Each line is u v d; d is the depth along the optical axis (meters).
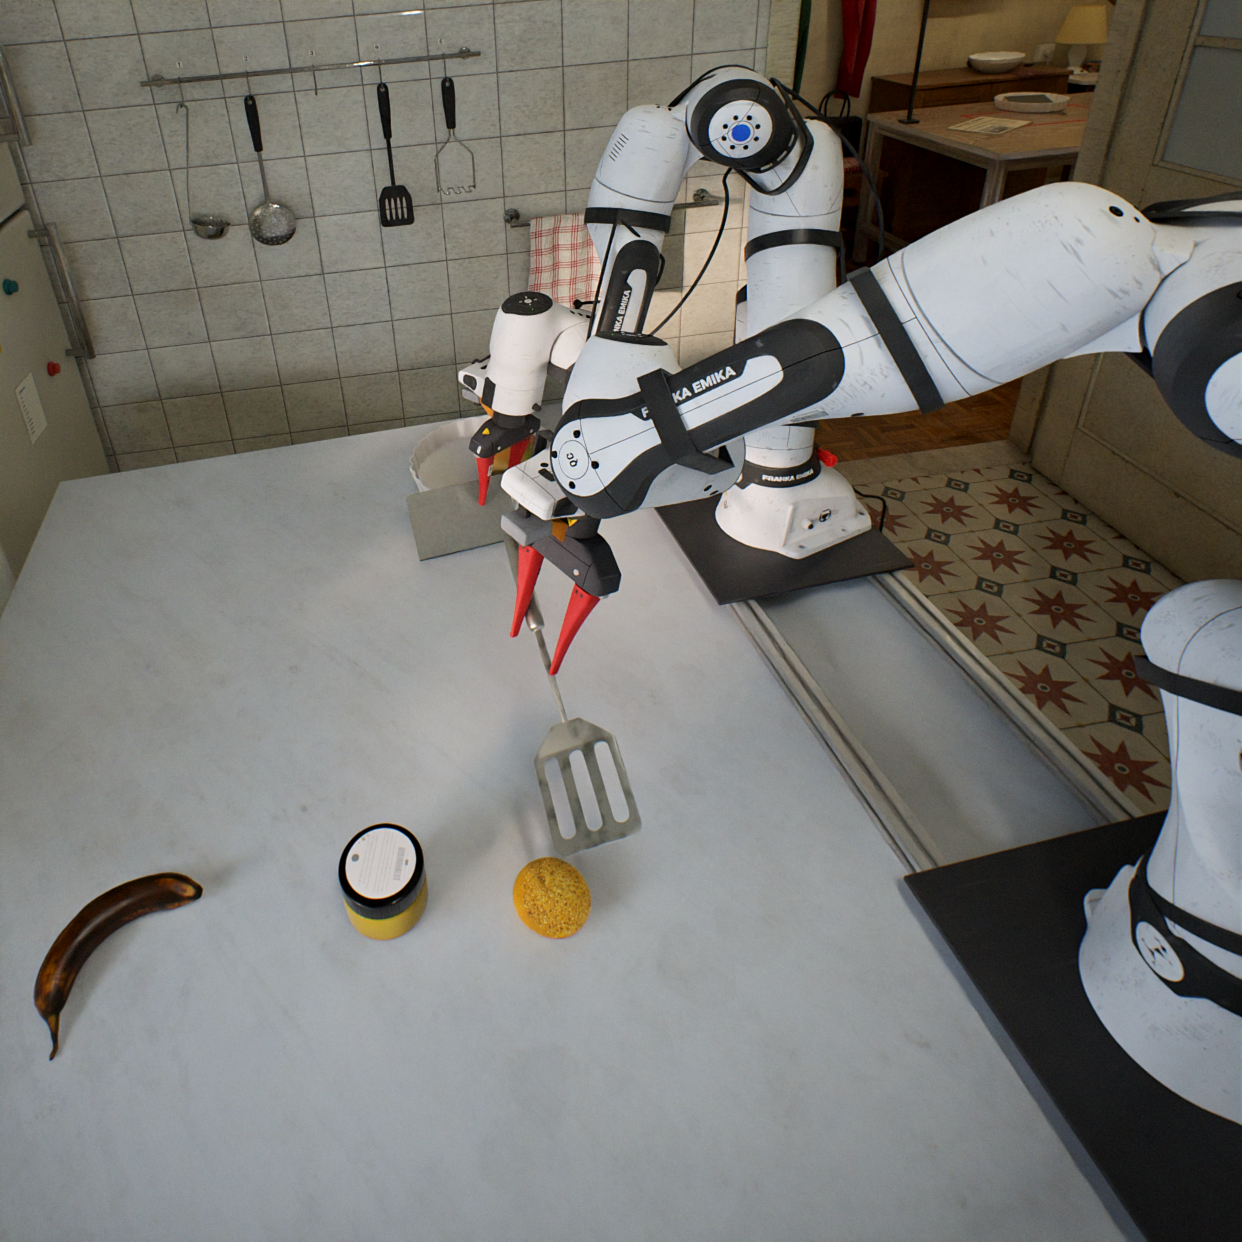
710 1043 0.714
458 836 0.897
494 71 1.858
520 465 0.800
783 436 1.153
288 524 1.416
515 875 0.855
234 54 1.776
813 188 1.002
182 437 2.150
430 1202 0.636
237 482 1.542
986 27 4.136
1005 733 0.961
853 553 1.201
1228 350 0.397
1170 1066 0.636
